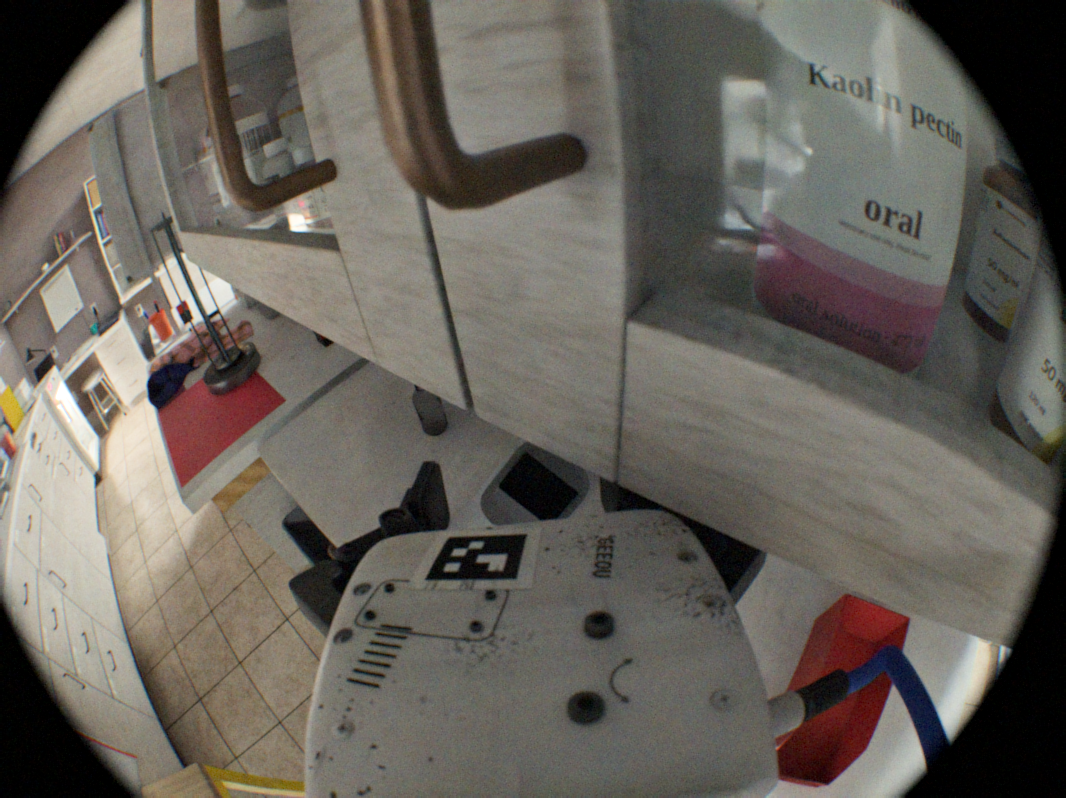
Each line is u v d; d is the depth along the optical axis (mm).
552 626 77
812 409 60
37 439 1084
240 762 771
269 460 632
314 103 92
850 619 294
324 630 106
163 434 728
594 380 92
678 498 97
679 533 107
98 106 1229
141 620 1171
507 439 613
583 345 88
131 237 863
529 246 81
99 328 2364
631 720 52
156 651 1065
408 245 106
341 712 58
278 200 96
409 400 705
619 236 67
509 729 53
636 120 58
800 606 354
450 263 99
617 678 61
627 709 54
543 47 51
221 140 73
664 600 81
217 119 69
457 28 56
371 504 549
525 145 54
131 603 1231
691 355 72
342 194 111
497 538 115
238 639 1193
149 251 946
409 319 127
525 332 97
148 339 2681
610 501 172
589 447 108
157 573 1395
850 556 68
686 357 73
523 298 91
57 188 1362
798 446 66
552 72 54
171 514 1692
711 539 127
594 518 122
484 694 61
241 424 714
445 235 94
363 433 657
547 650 70
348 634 82
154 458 2055
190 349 955
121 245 839
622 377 87
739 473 79
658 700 55
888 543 59
